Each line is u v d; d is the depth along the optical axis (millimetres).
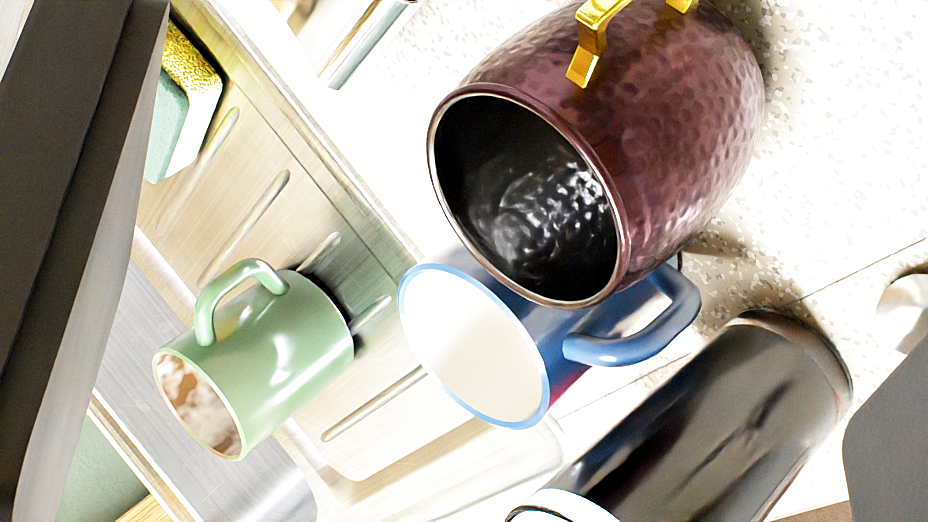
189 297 932
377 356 797
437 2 577
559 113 410
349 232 741
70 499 1790
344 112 672
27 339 66
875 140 462
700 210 437
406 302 550
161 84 722
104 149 75
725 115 435
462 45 582
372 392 827
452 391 563
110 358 1180
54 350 66
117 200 81
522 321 500
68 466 93
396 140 654
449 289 569
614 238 494
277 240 803
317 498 961
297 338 771
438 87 609
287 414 777
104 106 77
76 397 85
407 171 662
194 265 902
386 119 650
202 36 720
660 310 588
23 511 69
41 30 78
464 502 806
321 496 954
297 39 612
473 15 566
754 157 503
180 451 1179
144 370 1188
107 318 96
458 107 468
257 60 694
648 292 547
